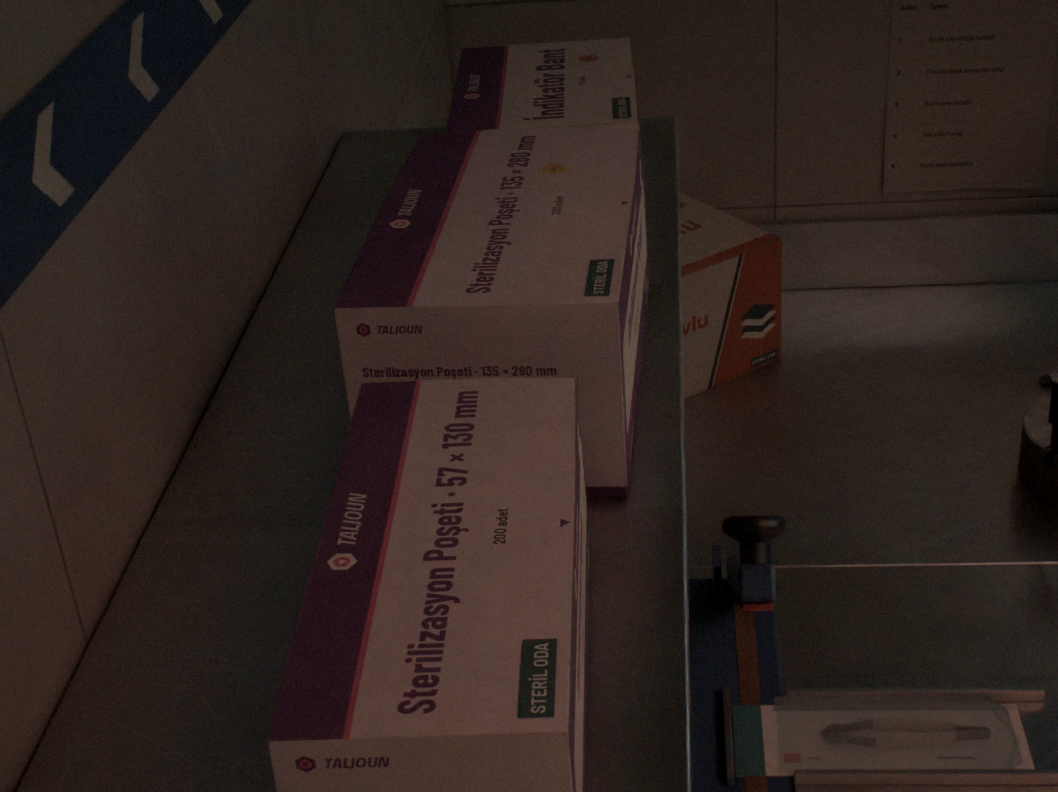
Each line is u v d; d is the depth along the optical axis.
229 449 0.924
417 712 0.560
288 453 0.915
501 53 1.261
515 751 0.550
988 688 1.317
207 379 0.980
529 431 0.724
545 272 0.826
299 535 0.840
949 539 1.628
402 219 0.903
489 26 2.017
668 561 0.795
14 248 0.698
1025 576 1.565
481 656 0.585
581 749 0.630
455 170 0.965
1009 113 2.021
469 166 0.969
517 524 0.659
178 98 0.937
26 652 0.704
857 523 1.665
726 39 2.002
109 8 0.827
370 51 1.525
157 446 0.885
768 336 1.961
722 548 1.644
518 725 0.550
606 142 0.987
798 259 2.135
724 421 1.868
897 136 2.048
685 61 2.021
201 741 0.702
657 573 0.786
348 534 0.662
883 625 1.514
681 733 0.684
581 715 0.643
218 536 0.845
